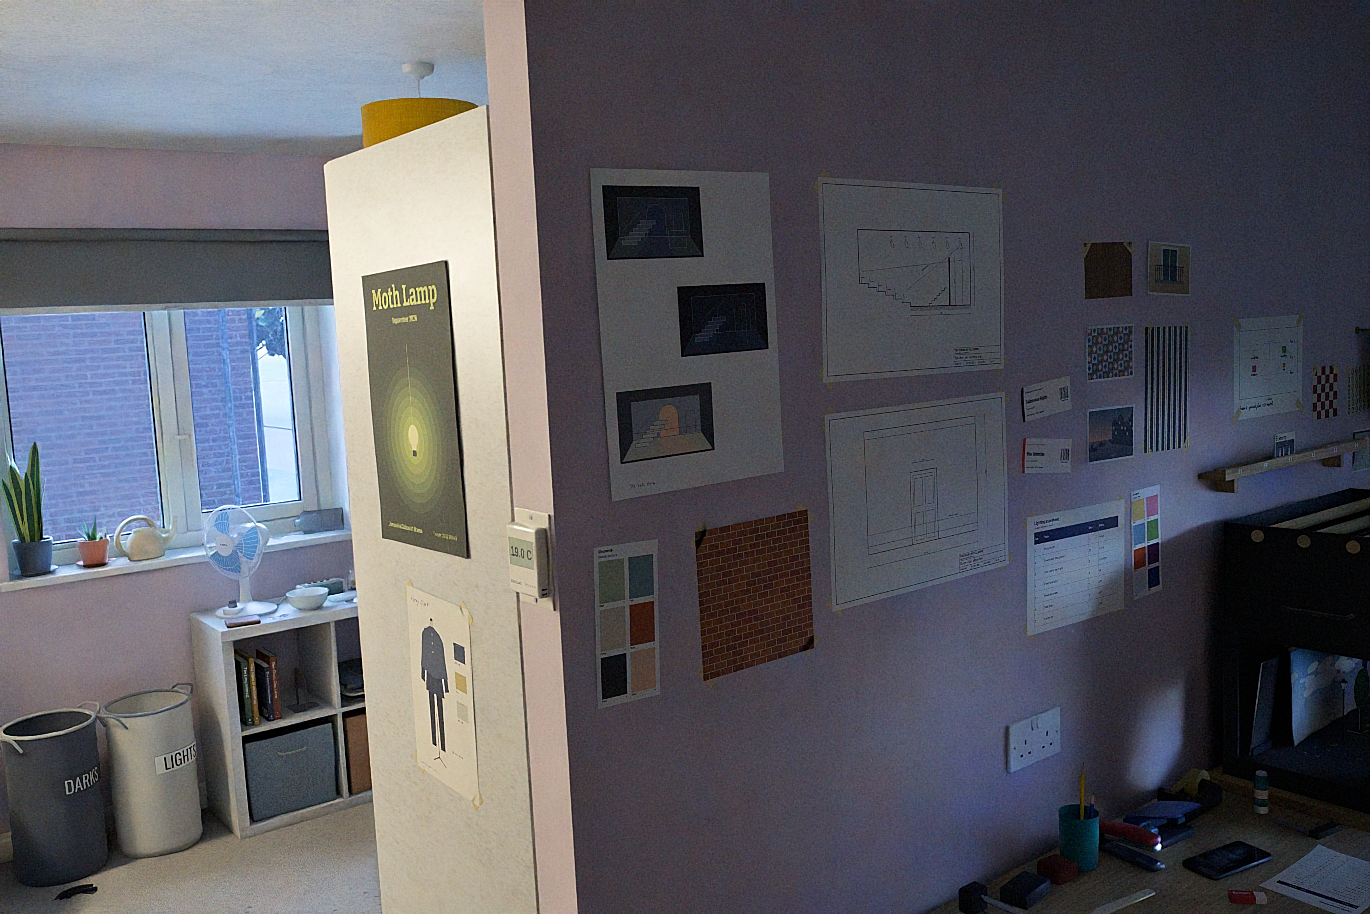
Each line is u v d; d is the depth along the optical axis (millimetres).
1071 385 2125
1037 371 2063
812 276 1728
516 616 1600
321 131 3997
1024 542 2068
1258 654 2490
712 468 1631
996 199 1968
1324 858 2048
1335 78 2666
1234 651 2393
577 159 1476
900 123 1820
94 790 3908
